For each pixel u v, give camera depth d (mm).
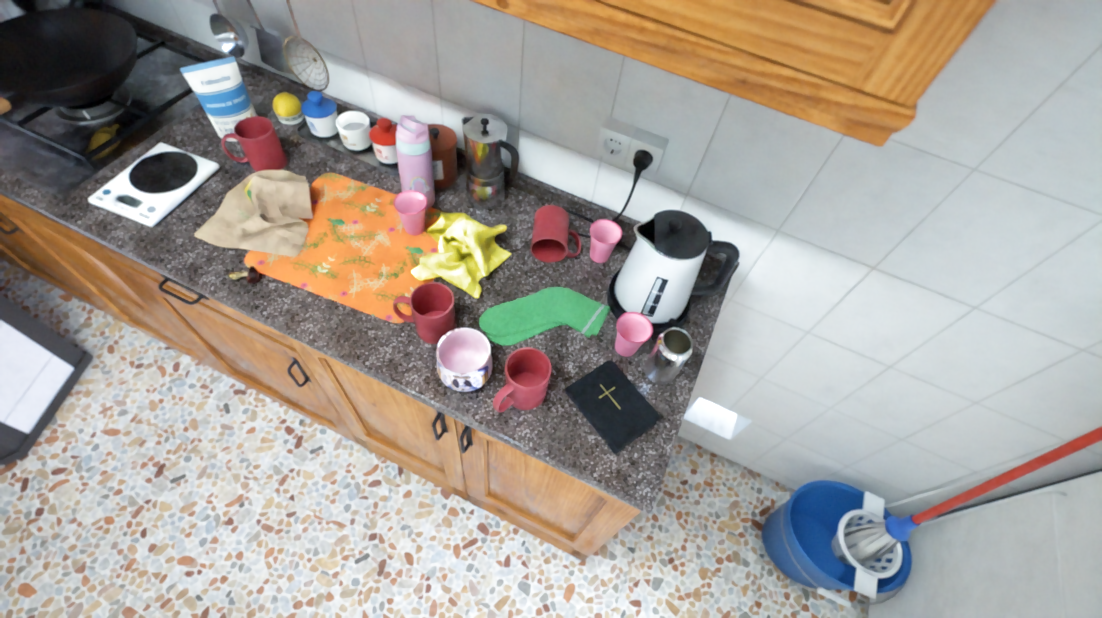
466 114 1166
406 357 983
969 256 917
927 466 1428
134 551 1547
